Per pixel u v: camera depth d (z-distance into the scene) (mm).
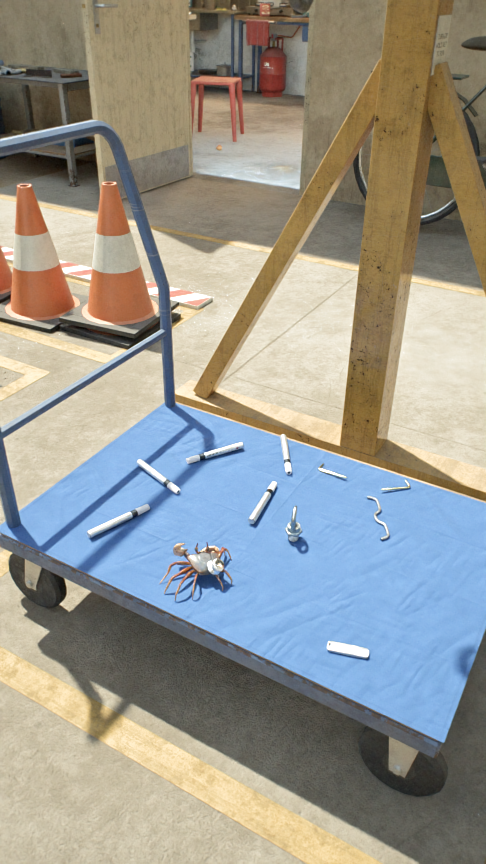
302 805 1164
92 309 2647
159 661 1404
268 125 6584
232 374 2435
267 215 4072
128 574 1271
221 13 7806
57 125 5178
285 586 1252
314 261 3415
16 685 1350
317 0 3869
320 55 4000
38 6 4778
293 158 5384
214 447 1620
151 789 1183
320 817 1148
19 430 2107
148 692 1343
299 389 2347
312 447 1626
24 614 1502
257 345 2624
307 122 4220
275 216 4057
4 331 2687
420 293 3090
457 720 1303
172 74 4326
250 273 3264
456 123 1374
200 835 1121
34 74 4402
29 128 5145
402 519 1414
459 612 1207
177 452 1600
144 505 1417
